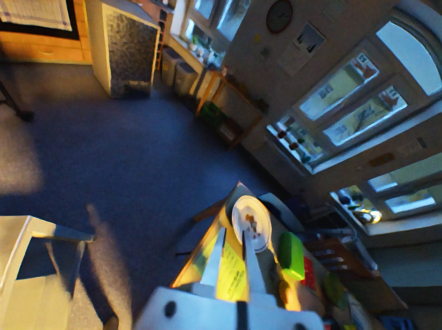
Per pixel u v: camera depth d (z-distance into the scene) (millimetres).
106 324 555
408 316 1340
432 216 1408
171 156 1387
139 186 1046
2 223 229
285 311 55
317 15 1102
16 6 718
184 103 2058
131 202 953
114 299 645
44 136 856
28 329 322
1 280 192
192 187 1319
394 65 1118
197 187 1352
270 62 1479
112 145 1103
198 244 423
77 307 558
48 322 395
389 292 686
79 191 816
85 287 612
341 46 1125
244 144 2238
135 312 658
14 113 813
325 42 1168
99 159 987
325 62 1240
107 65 1097
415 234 1504
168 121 1660
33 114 842
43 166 772
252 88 1725
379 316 1426
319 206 2078
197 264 384
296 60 1346
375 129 1415
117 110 1324
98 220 793
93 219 782
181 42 1931
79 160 907
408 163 1253
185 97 2182
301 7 1127
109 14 853
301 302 498
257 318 52
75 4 963
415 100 1134
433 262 1282
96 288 632
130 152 1160
